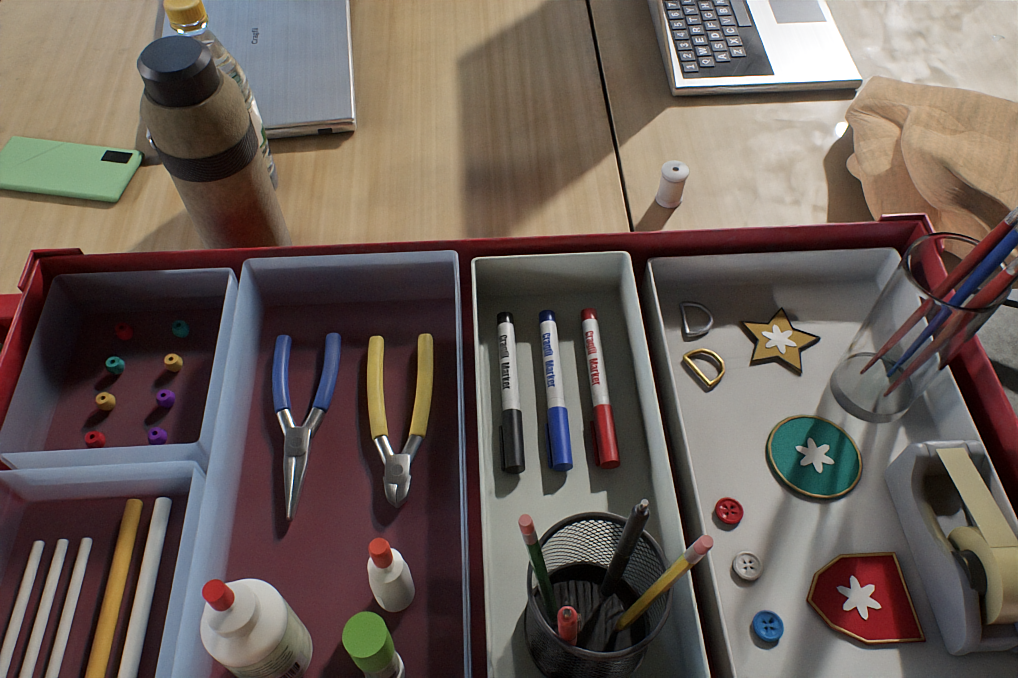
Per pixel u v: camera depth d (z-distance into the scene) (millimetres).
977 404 595
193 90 598
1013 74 966
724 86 931
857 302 680
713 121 919
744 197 851
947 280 535
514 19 1029
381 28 1017
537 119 920
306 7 1003
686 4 1019
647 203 845
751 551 557
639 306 619
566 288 684
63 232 819
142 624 518
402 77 962
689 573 500
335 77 926
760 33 987
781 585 543
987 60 981
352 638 430
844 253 667
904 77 963
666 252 674
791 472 588
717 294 685
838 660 516
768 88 936
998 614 487
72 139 897
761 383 634
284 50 954
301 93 909
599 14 1035
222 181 656
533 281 673
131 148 890
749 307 677
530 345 654
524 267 657
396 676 490
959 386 616
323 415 609
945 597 515
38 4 1040
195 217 695
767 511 573
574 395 627
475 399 628
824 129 911
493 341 656
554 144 897
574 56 986
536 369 641
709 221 831
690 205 844
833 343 656
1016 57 984
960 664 516
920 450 544
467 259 666
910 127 795
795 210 840
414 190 855
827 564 549
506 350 634
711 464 594
